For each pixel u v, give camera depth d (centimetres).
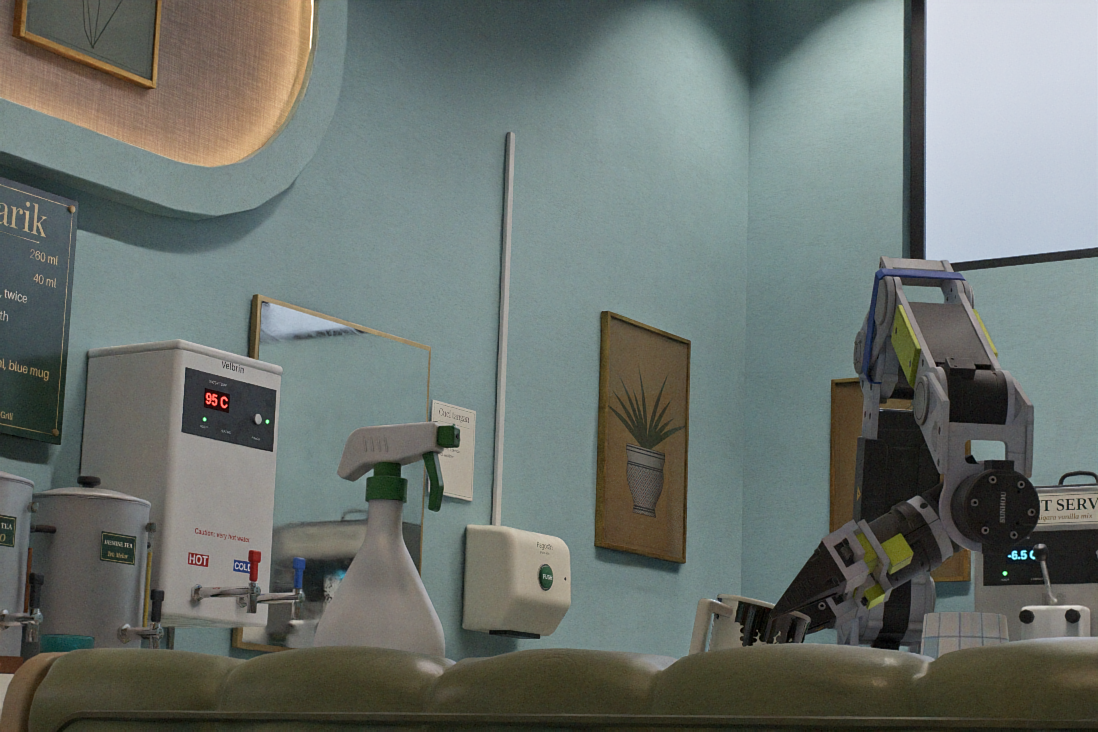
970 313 204.4
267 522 435.9
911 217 633.5
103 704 162.5
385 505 181.3
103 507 393.9
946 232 628.7
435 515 520.6
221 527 424.9
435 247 528.5
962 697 127.6
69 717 163.4
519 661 145.7
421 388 516.1
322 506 483.7
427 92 530.5
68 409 427.3
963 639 150.7
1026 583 538.4
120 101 444.6
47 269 422.2
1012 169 621.1
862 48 645.5
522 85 564.0
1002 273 610.1
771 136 656.9
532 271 561.5
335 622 179.5
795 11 659.8
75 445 428.2
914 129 637.8
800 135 651.7
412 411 512.6
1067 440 592.0
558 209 573.4
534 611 526.4
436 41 535.0
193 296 458.4
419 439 181.5
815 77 652.3
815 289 640.3
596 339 583.7
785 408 639.0
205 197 454.6
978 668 128.4
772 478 637.4
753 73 664.0
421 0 531.2
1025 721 124.5
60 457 424.7
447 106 536.7
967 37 635.5
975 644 150.6
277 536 470.8
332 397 489.3
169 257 453.4
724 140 648.6
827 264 639.6
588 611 571.0
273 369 440.7
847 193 640.1
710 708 136.2
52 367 421.4
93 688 163.7
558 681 142.8
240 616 427.5
